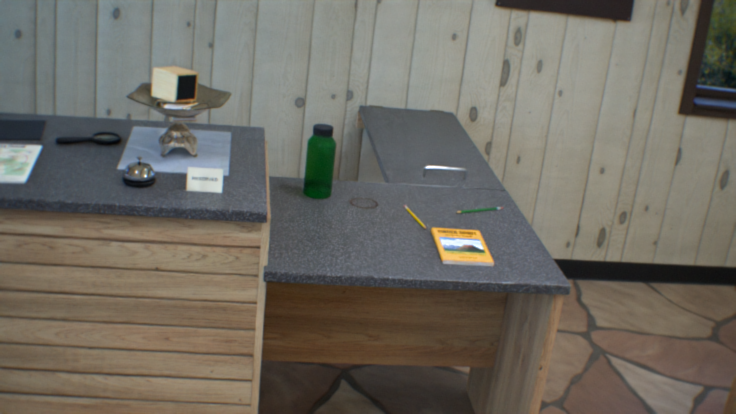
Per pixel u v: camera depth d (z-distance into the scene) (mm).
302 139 3942
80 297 2355
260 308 2428
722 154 4204
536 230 4237
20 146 2515
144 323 2419
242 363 2485
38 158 2461
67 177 2357
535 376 2625
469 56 3885
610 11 3865
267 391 3216
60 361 2419
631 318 4039
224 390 2511
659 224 4304
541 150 4088
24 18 3596
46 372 2428
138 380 2469
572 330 3880
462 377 3444
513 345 2846
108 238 2315
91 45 3675
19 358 2402
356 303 2889
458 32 3840
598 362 3650
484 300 2940
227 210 2276
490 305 2949
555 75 3961
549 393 3400
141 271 2350
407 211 2835
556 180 4153
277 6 3710
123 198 2269
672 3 3895
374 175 4040
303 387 3266
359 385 3319
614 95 4029
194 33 3715
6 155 2440
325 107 3897
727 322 4105
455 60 3885
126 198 2271
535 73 3948
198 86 2673
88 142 2621
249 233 2343
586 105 4032
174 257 2344
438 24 3817
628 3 3861
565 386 3457
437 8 3790
